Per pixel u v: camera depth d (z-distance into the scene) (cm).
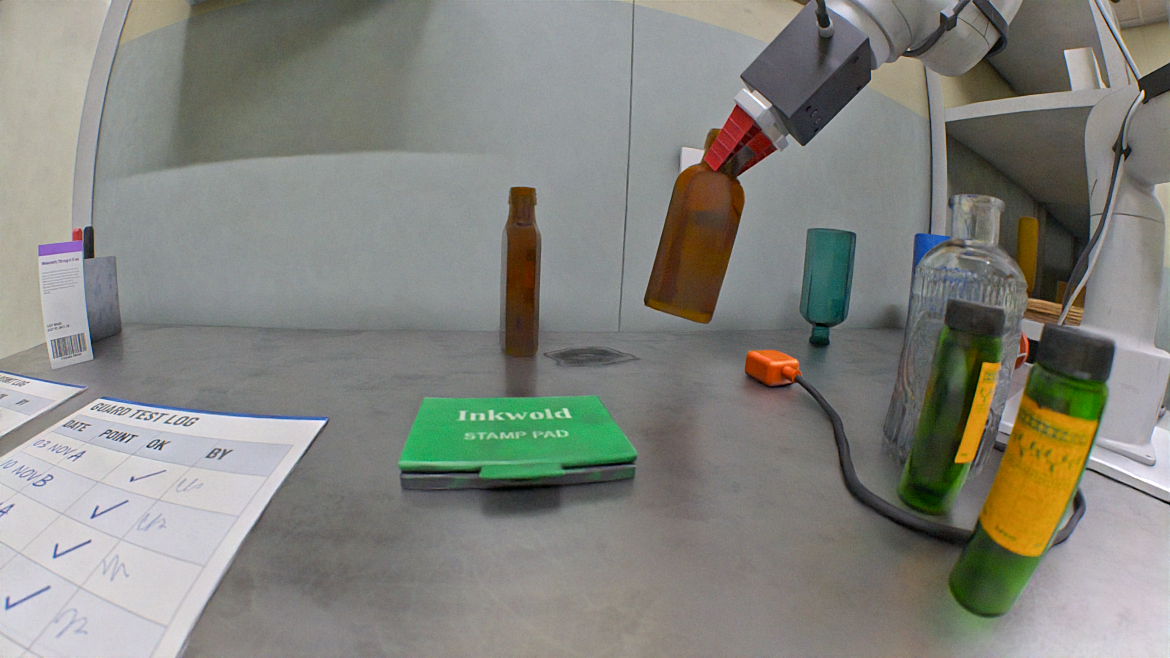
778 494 16.1
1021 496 6.4
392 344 38.0
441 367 32.3
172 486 11.0
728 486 17.0
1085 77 23.0
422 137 41.2
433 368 31.8
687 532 13.9
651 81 45.6
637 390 29.6
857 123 53.6
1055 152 41.7
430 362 33.3
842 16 19.3
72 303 17.9
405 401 24.7
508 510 14.9
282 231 39.2
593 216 47.1
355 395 24.7
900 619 7.9
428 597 10.0
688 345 44.3
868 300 60.1
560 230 46.6
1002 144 51.8
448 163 42.4
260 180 37.4
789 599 10.0
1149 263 8.4
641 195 47.9
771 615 9.5
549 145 44.5
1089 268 13.7
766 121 24.6
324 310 42.0
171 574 6.9
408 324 44.6
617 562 12.3
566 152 45.1
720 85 47.5
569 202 46.2
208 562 8.3
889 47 19.5
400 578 10.5
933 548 10.6
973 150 61.6
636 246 49.0
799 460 19.0
